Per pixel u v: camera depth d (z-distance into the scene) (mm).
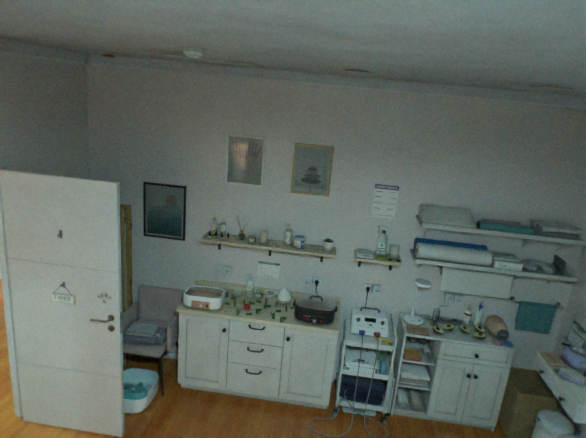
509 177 3623
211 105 3741
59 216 2970
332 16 1003
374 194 3781
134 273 4241
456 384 3736
